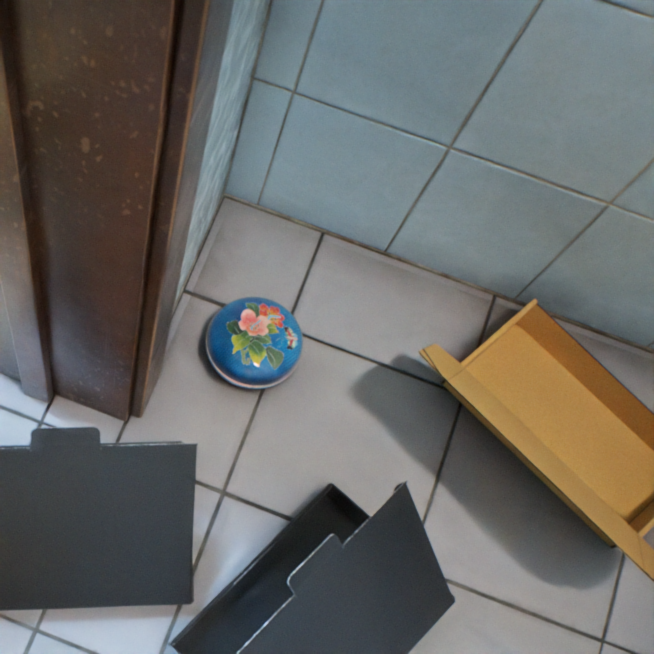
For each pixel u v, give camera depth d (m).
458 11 0.550
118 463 0.616
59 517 0.637
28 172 0.449
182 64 0.347
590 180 0.635
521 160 0.642
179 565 0.665
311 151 0.718
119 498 0.631
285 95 0.671
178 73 0.353
